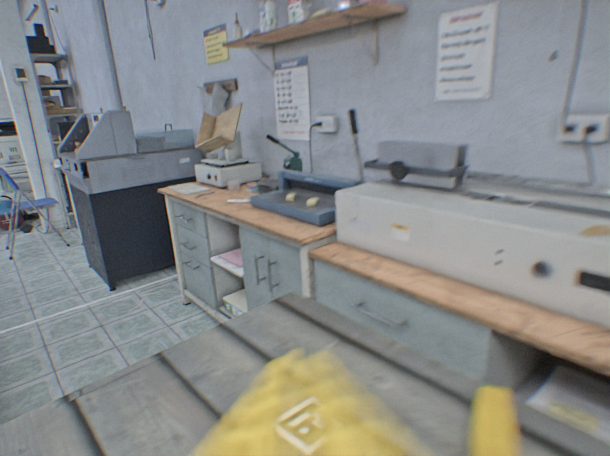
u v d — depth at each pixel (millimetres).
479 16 1315
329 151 2029
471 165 1466
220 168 2246
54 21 5904
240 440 86
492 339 944
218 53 2607
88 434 551
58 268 3329
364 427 89
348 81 1822
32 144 4077
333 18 1557
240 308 2085
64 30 5572
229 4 2390
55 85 5533
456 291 1038
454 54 1410
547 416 537
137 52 3688
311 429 88
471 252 1042
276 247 1599
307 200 1681
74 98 6077
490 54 1317
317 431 87
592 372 1203
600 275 824
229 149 2272
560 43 1165
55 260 3515
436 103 1514
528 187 1331
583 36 1119
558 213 1008
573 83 1164
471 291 1034
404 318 1120
